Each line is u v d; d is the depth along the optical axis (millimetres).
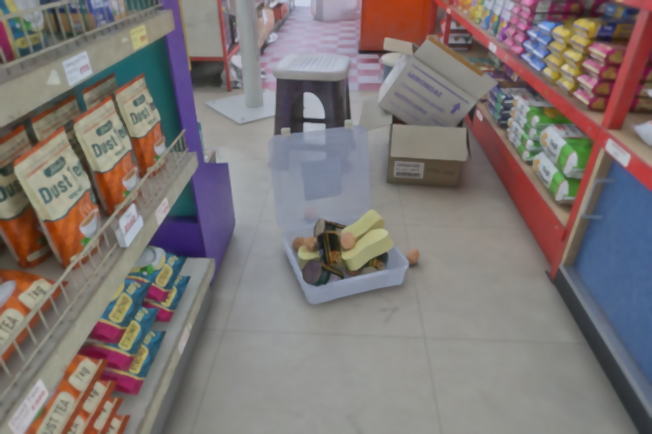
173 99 1191
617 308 1220
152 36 893
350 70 3846
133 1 1066
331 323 1378
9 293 648
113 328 869
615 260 1235
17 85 532
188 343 1245
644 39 1115
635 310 1145
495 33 2312
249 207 1954
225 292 1496
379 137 2608
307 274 1418
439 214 1904
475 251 1685
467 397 1160
